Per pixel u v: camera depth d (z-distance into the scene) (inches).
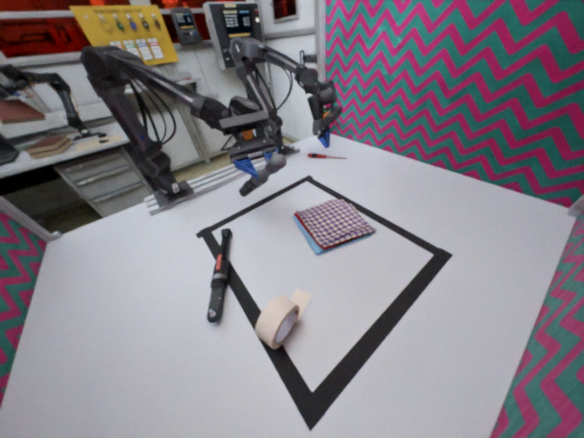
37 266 22.48
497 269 17.93
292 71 28.70
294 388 12.99
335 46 35.26
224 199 29.79
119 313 17.84
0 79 60.36
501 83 22.23
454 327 14.82
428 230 21.99
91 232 26.65
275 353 14.53
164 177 27.83
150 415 12.61
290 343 14.94
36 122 66.79
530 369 11.65
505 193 25.49
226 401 12.80
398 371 13.19
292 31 82.31
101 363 15.01
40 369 15.05
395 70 29.74
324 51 37.10
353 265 19.49
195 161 106.51
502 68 21.68
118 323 17.17
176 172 106.05
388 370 13.28
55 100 68.98
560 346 10.77
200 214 27.57
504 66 21.50
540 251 18.91
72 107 62.25
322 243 20.52
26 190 74.27
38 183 71.40
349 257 20.22
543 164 22.62
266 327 13.26
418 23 25.28
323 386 12.94
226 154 118.23
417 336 14.59
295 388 12.98
